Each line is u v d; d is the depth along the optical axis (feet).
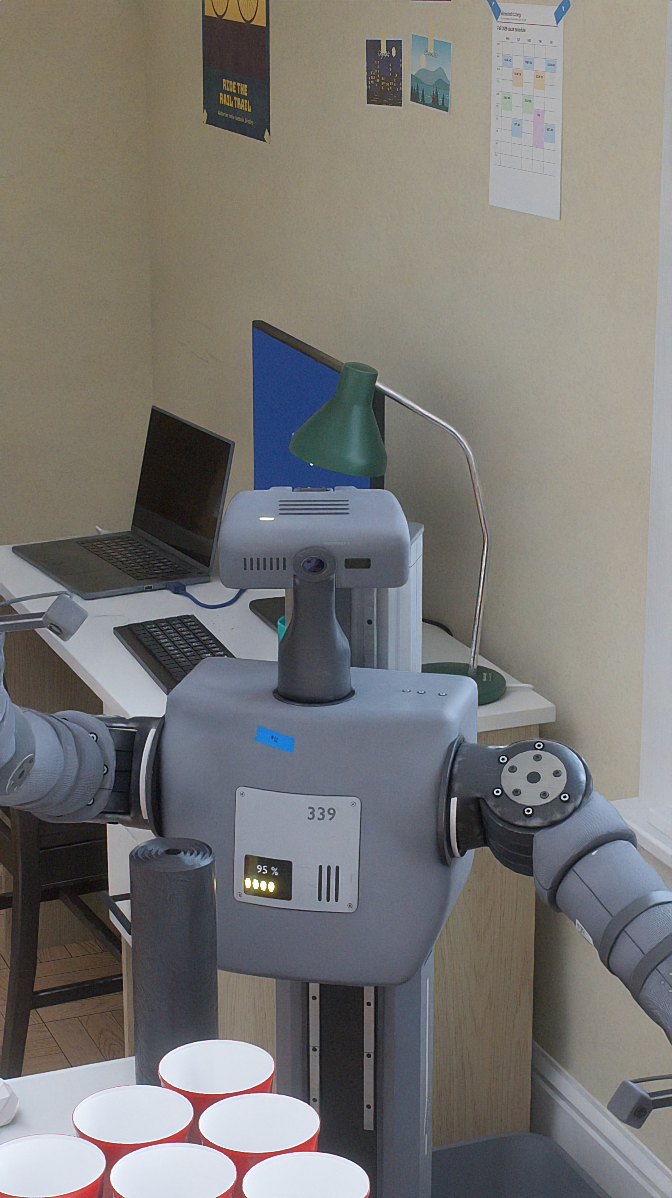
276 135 13.818
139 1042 7.287
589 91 10.295
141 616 12.180
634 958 7.044
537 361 11.033
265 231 14.156
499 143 11.136
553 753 7.472
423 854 7.554
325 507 7.352
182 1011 7.198
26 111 15.714
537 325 10.994
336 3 12.781
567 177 10.566
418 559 8.080
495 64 11.095
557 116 10.583
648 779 10.333
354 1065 8.455
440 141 11.753
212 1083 6.897
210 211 15.028
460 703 7.658
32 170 15.831
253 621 12.096
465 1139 11.346
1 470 16.292
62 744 7.155
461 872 7.811
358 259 12.882
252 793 7.616
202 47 14.827
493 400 11.513
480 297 11.523
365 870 7.585
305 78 13.308
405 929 7.619
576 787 7.393
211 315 15.226
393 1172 8.538
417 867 7.582
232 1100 6.561
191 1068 6.871
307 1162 6.275
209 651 11.404
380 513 7.324
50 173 15.882
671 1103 5.779
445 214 11.791
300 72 13.367
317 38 13.082
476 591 11.933
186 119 15.265
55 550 13.219
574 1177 10.871
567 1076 11.523
